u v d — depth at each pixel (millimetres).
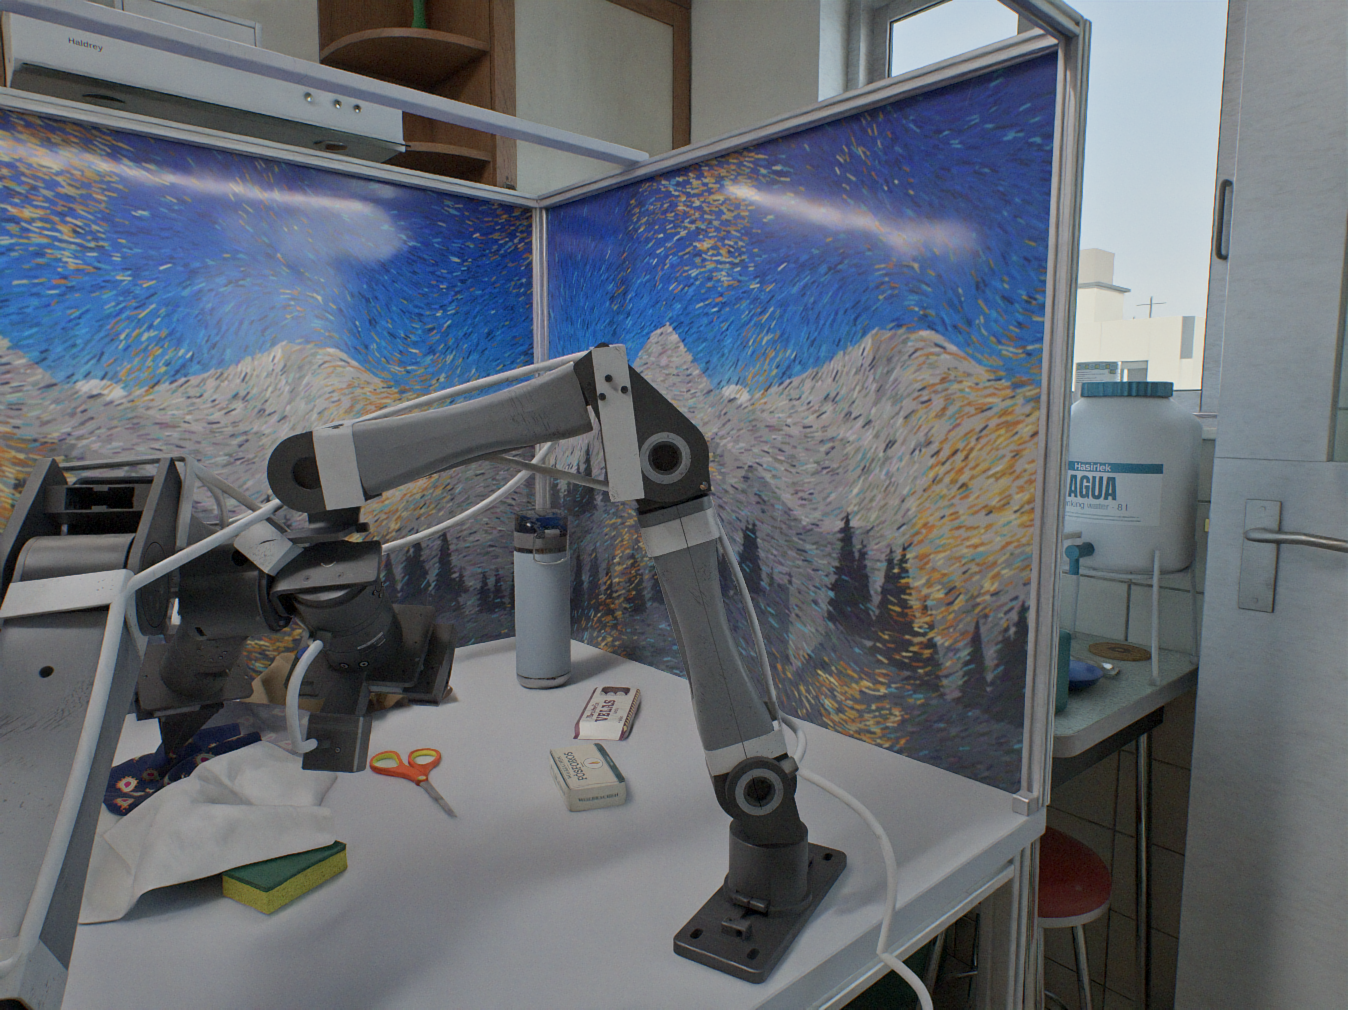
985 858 786
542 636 1206
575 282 1412
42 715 449
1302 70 1096
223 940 643
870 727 1027
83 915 667
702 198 1178
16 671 458
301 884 704
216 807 728
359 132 1525
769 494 1123
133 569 502
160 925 662
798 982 605
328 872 726
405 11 2008
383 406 1313
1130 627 1464
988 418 888
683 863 756
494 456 618
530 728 1074
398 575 1352
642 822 830
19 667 459
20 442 1017
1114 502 1234
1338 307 1085
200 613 598
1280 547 1149
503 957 625
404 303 1322
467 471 1419
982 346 887
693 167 1187
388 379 1314
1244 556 1178
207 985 593
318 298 1234
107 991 587
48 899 376
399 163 1895
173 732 870
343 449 594
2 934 376
